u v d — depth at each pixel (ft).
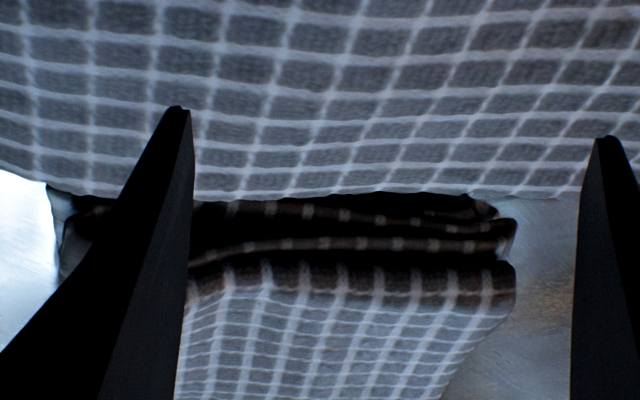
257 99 0.661
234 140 0.708
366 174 0.784
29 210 1.355
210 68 0.633
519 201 1.331
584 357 0.460
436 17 0.599
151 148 0.448
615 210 0.430
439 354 1.211
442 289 1.084
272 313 1.119
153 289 0.429
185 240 0.483
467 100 0.689
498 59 0.654
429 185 0.822
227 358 1.217
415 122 0.716
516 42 0.638
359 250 1.080
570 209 1.353
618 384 0.407
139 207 0.424
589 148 0.778
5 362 0.373
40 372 0.370
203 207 1.065
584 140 0.768
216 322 1.139
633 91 0.705
